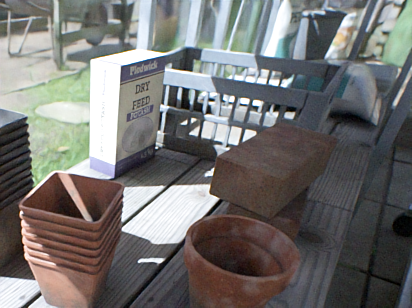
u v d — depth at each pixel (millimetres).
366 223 1169
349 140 959
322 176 793
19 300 492
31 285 515
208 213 677
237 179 543
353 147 922
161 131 883
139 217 656
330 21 1453
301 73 910
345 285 943
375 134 996
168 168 813
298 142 594
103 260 412
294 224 533
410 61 1500
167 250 582
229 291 379
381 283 951
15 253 560
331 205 701
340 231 631
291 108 1164
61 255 410
